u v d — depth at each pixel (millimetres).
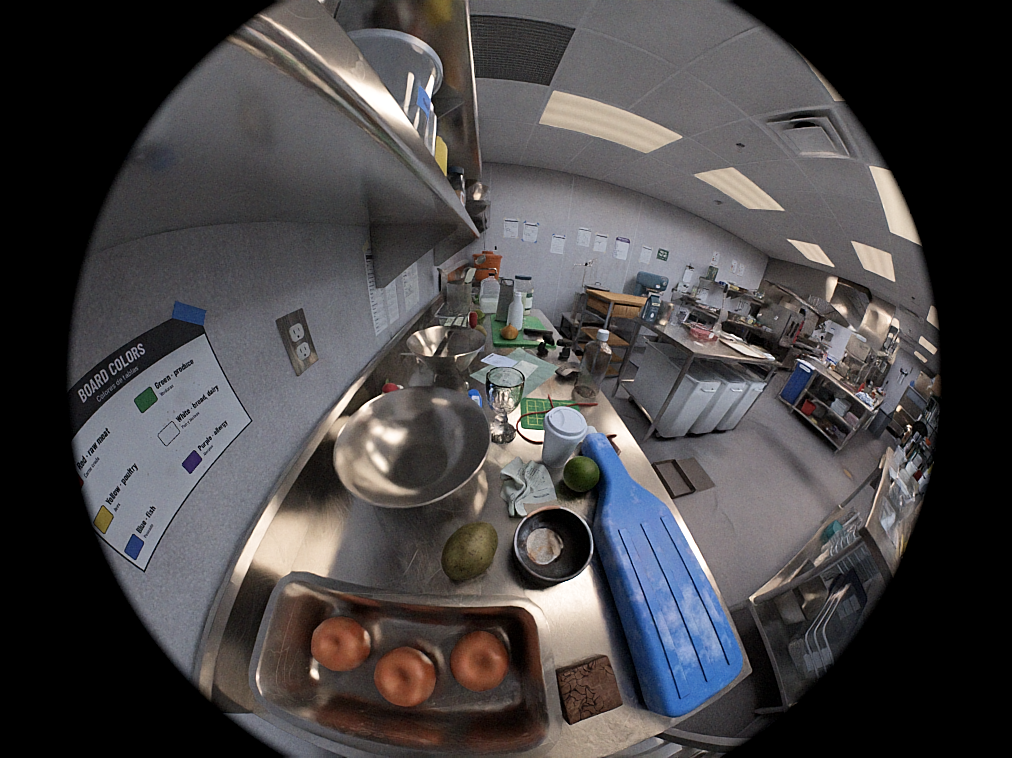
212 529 128
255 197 110
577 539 297
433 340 760
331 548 259
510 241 3015
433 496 352
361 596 160
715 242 2961
